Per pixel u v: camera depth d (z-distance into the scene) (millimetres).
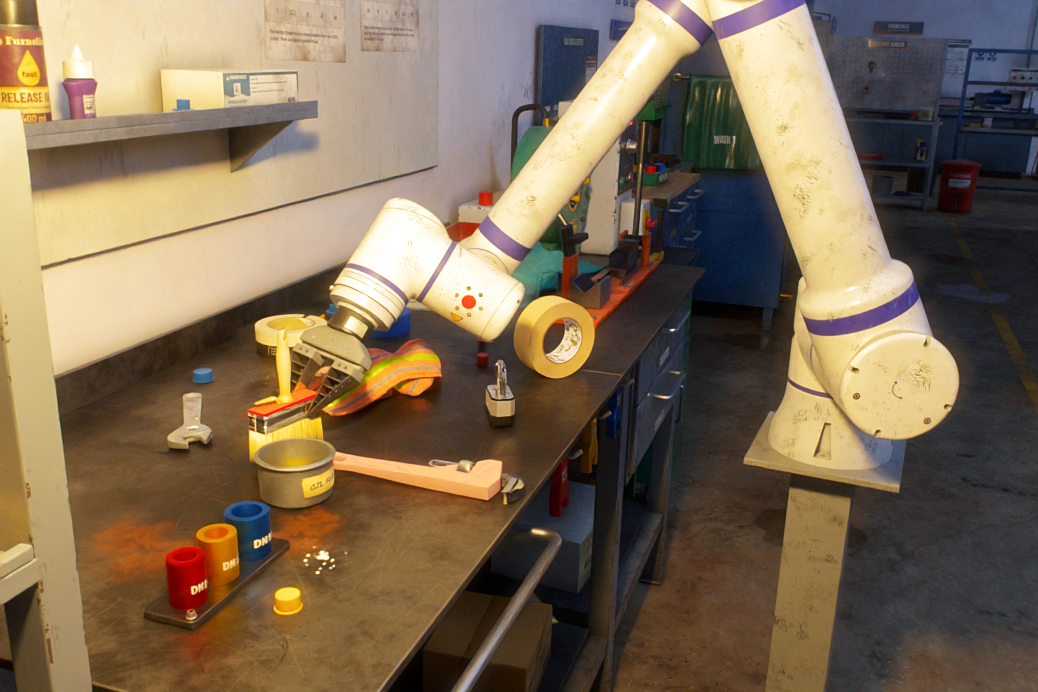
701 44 1381
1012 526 3108
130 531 1080
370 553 1049
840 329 1315
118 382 1500
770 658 1731
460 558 1045
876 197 9501
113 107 1427
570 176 1425
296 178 1920
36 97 1161
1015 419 4035
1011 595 2707
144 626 908
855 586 2728
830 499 1610
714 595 2661
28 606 736
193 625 904
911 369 1307
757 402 4139
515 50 3061
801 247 1320
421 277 1333
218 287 1748
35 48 1150
